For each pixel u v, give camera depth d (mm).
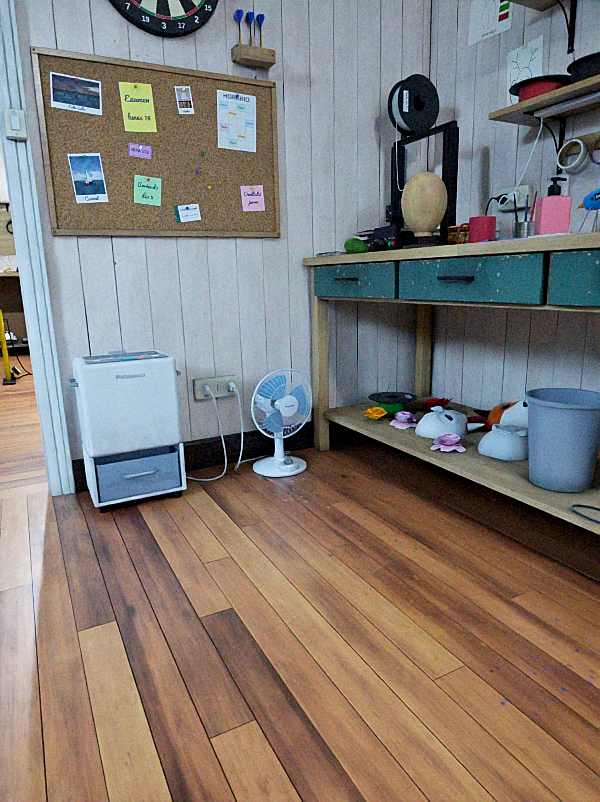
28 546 1503
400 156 2113
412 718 885
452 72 2135
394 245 1815
